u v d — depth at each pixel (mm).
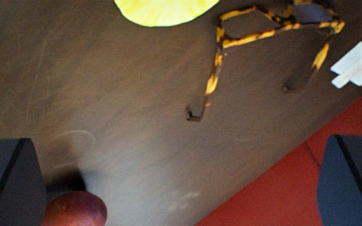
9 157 93
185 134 492
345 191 89
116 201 576
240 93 458
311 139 1154
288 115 552
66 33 290
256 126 545
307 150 1164
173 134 481
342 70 494
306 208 1167
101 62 333
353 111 1066
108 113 398
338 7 377
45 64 309
